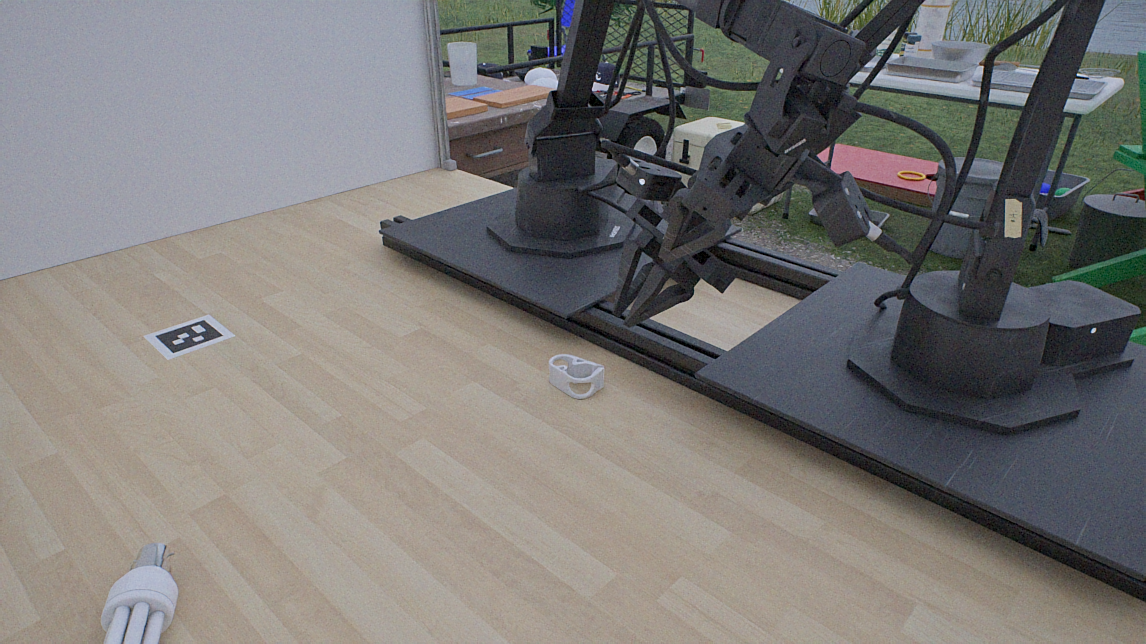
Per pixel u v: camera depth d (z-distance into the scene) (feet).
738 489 2.140
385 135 4.510
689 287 2.436
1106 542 1.768
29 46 3.109
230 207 3.957
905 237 11.261
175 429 2.366
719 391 2.498
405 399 2.524
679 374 2.598
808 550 1.935
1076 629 1.731
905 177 13.046
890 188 12.802
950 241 10.498
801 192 13.099
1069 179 12.512
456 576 1.847
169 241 3.727
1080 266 10.186
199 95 3.656
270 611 1.751
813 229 11.524
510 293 3.128
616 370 2.700
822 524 2.019
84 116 3.333
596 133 3.318
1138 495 1.915
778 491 2.134
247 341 2.859
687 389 2.594
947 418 2.183
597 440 2.335
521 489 2.130
